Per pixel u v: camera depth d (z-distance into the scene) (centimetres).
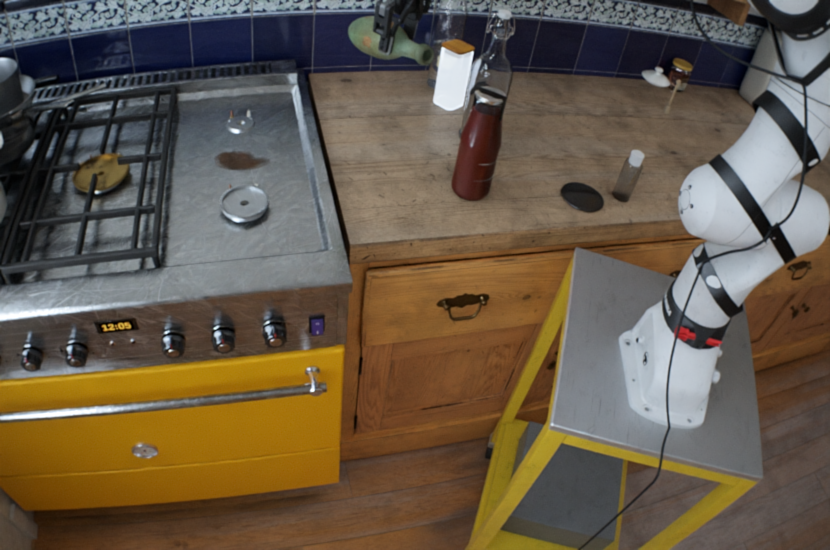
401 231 106.1
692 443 85.6
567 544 132.6
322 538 150.5
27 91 102.0
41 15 110.3
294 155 116.3
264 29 131.0
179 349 93.2
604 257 113.3
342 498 159.5
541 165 126.1
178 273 90.0
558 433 87.2
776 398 199.0
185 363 101.7
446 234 106.9
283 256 95.1
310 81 140.4
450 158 123.5
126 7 116.4
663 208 121.6
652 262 129.0
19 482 118.8
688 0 148.7
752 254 76.3
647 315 94.0
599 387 91.7
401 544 152.0
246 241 98.3
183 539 144.0
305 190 109.1
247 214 100.4
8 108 93.7
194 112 124.3
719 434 87.2
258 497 156.2
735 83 176.5
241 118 122.9
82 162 106.2
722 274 78.8
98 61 123.8
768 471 176.3
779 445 184.1
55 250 91.7
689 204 71.7
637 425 87.3
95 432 109.8
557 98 149.4
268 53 136.1
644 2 147.2
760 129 65.2
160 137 116.7
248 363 104.4
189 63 132.0
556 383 93.0
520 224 111.3
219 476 135.0
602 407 89.1
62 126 110.5
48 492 125.0
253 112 126.1
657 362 87.6
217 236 98.4
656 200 123.3
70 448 112.3
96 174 100.4
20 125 97.1
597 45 155.6
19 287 83.6
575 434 86.2
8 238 87.3
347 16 134.0
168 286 87.9
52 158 109.0
